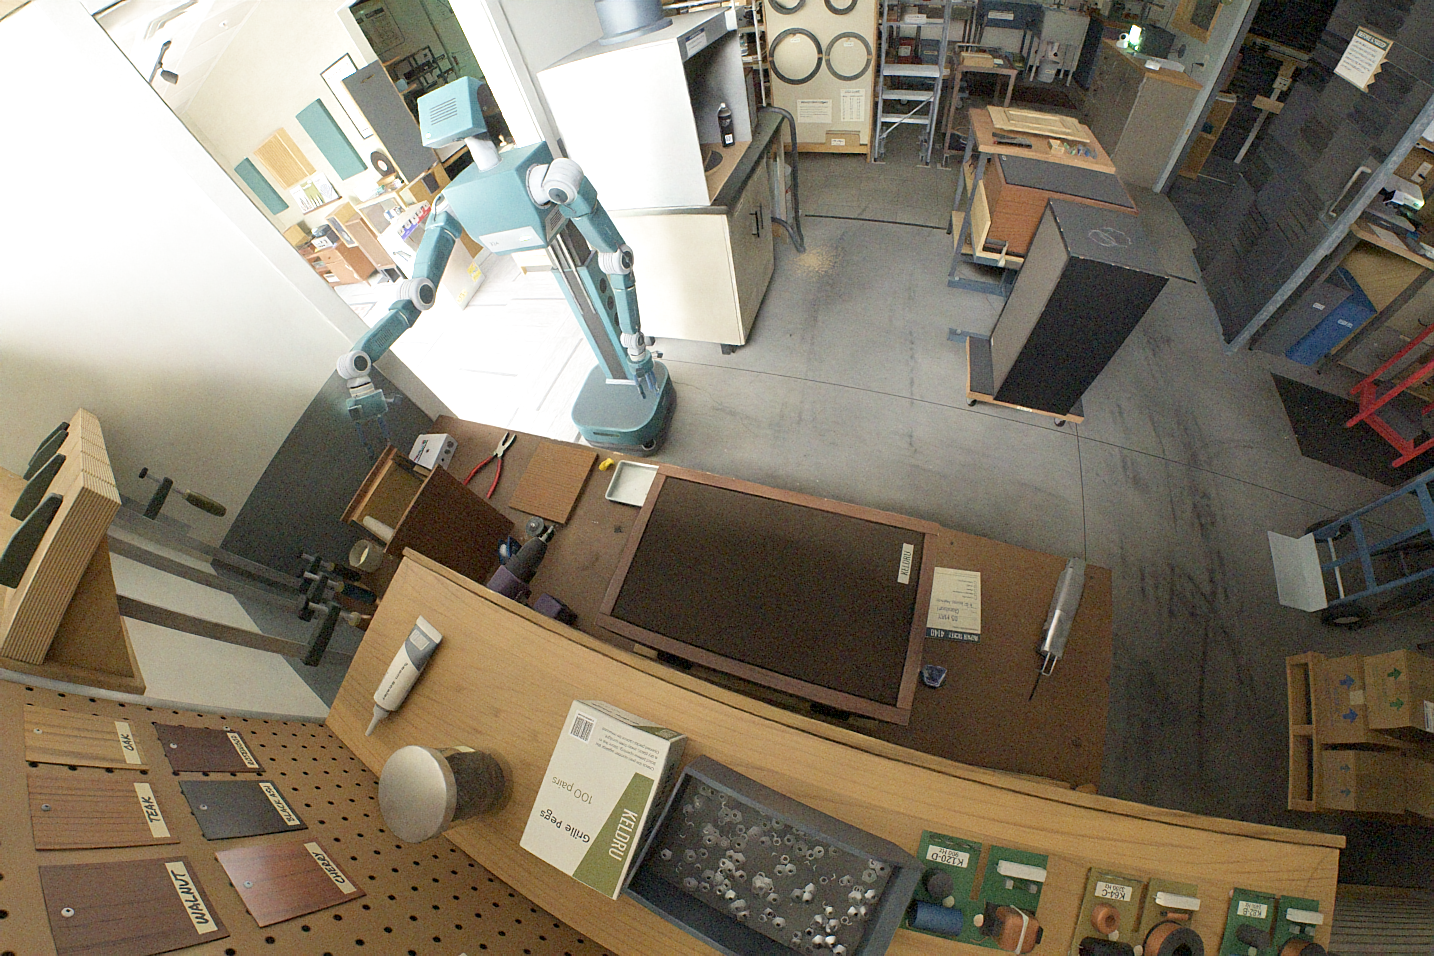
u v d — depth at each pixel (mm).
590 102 1267
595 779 292
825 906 240
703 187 1461
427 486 769
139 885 115
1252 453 1286
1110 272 961
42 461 352
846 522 566
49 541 192
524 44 1148
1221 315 1543
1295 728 784
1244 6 964
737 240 1729
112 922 88
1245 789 799
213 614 555
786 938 234
